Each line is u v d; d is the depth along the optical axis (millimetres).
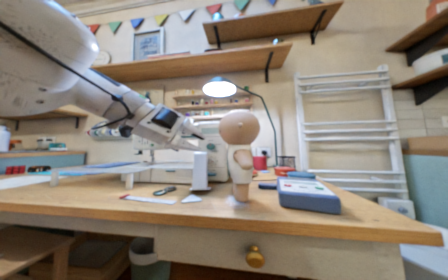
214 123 510
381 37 862
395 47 810
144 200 333
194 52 1053
